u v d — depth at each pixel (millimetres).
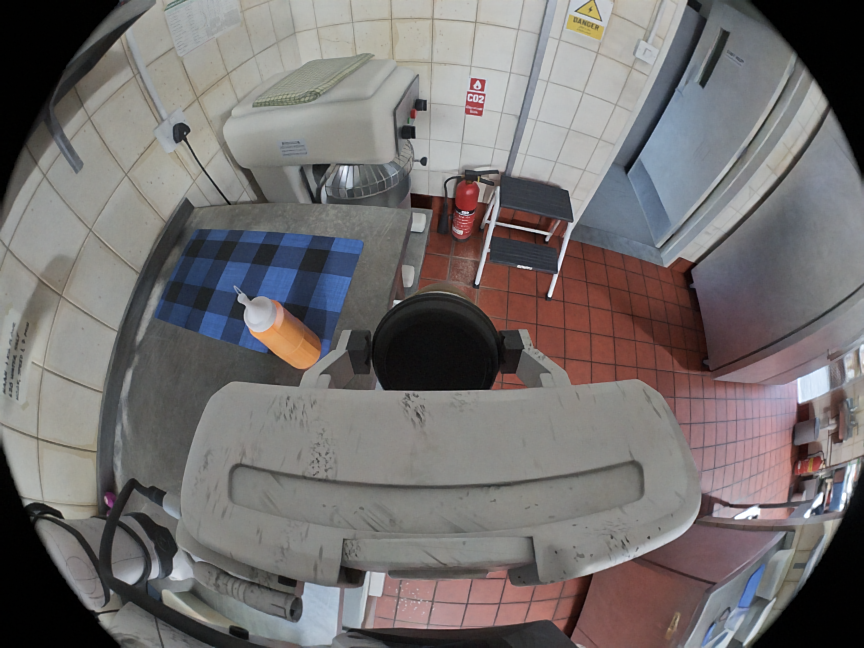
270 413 96
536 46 683
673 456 74
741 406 1279
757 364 899
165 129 362
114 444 335
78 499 163
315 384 118
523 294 1523
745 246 979
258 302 296
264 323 294
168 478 339
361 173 1049
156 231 477
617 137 955
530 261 1333
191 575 228
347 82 506
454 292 159
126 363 410
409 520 72
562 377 122
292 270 503
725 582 259
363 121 539
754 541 365
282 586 57
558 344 1424
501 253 1345
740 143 709
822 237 353
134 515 195
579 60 685
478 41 713
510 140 1138
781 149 450
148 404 387
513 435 92
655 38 447
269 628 248
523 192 1210
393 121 565
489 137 1145
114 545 108
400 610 905
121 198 329
